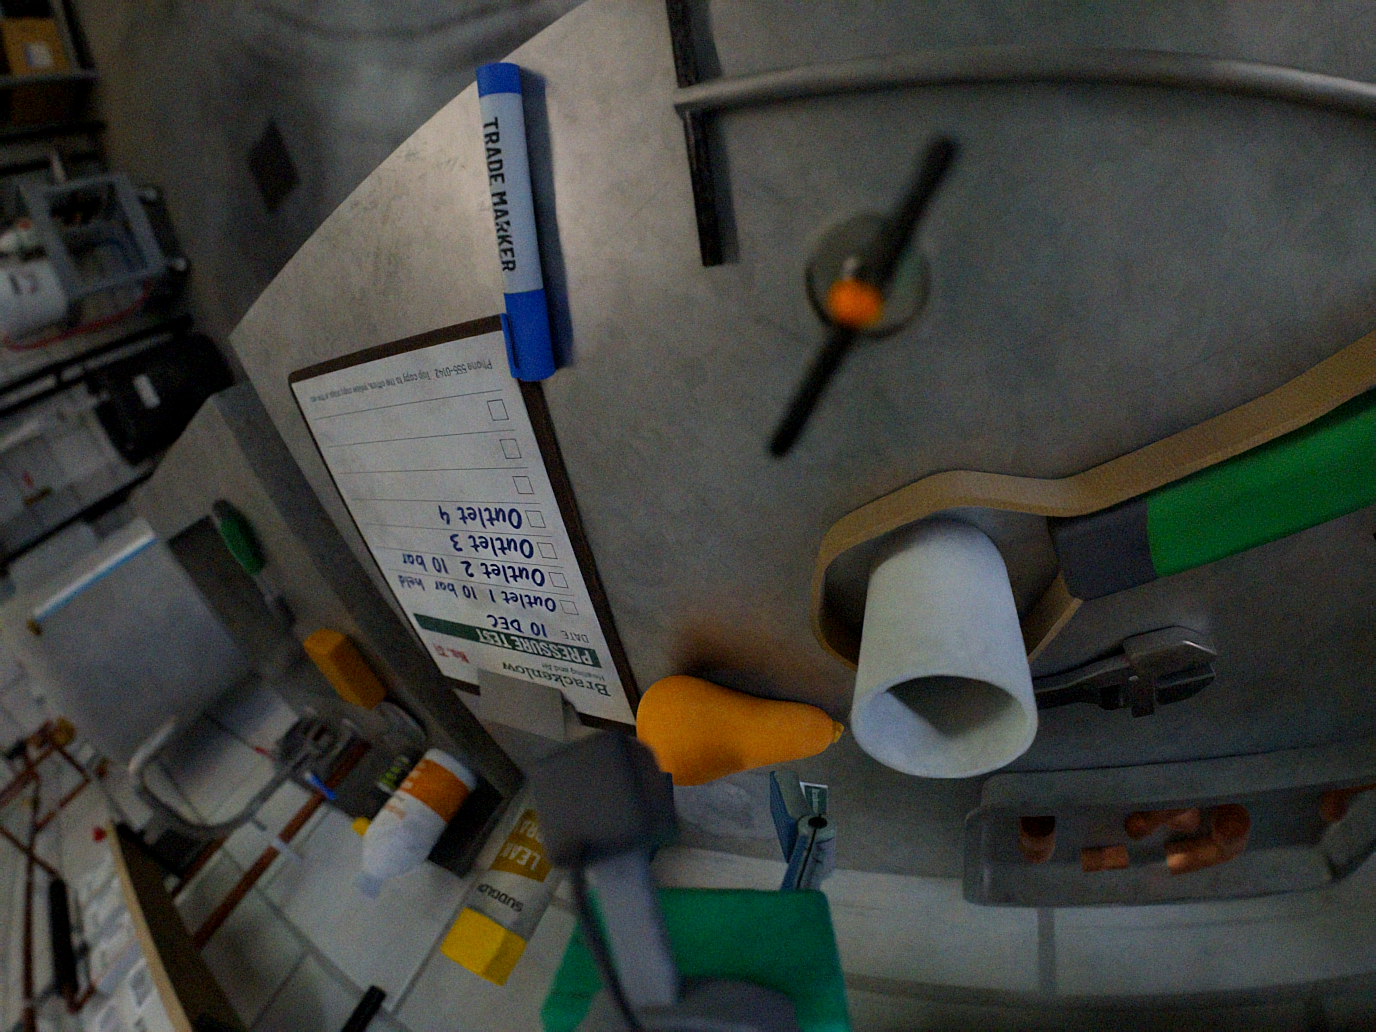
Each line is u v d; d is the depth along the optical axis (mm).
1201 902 235
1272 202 98
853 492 213
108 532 1624
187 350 1678
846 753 312
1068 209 129
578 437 248
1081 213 128
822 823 177
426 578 364
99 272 1565
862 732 170
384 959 443
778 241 169
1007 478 181
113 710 741
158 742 520
